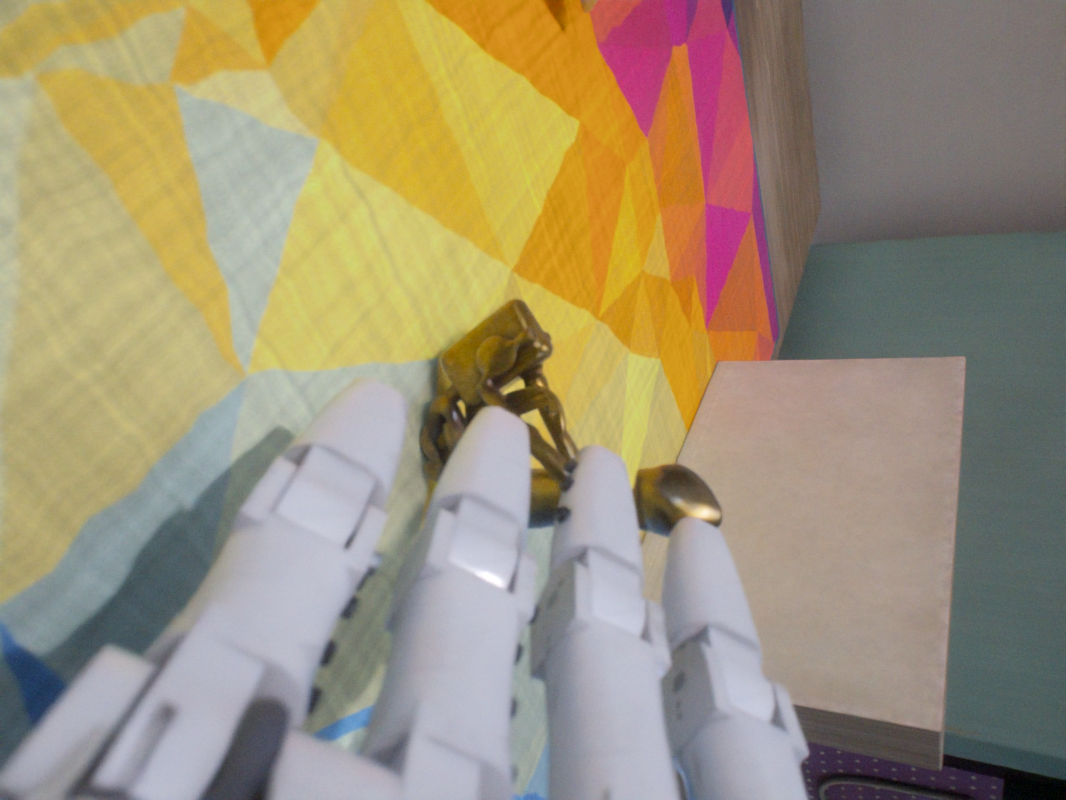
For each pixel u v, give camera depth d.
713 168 0.376
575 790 0.078
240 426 0.141
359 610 0.170
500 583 0.099
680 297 0.342
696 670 0.107
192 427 0.132
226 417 0.138
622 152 0.282
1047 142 0.581
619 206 0.282
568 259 0.249
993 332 0.523
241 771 0.054
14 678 0.109
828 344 0.562
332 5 0.156
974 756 0.355
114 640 0.121
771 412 0.350
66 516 0.114
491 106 0.207
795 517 0.298
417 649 0.081
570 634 0.099
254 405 0.143
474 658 0.081
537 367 0.180
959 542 0.418
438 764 0.067
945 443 0.304
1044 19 0.532
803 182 0.567
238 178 0.138
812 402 0.346
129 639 0.124
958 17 0.549
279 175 0.146
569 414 0.254
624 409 0.293
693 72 0.346
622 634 0.100
